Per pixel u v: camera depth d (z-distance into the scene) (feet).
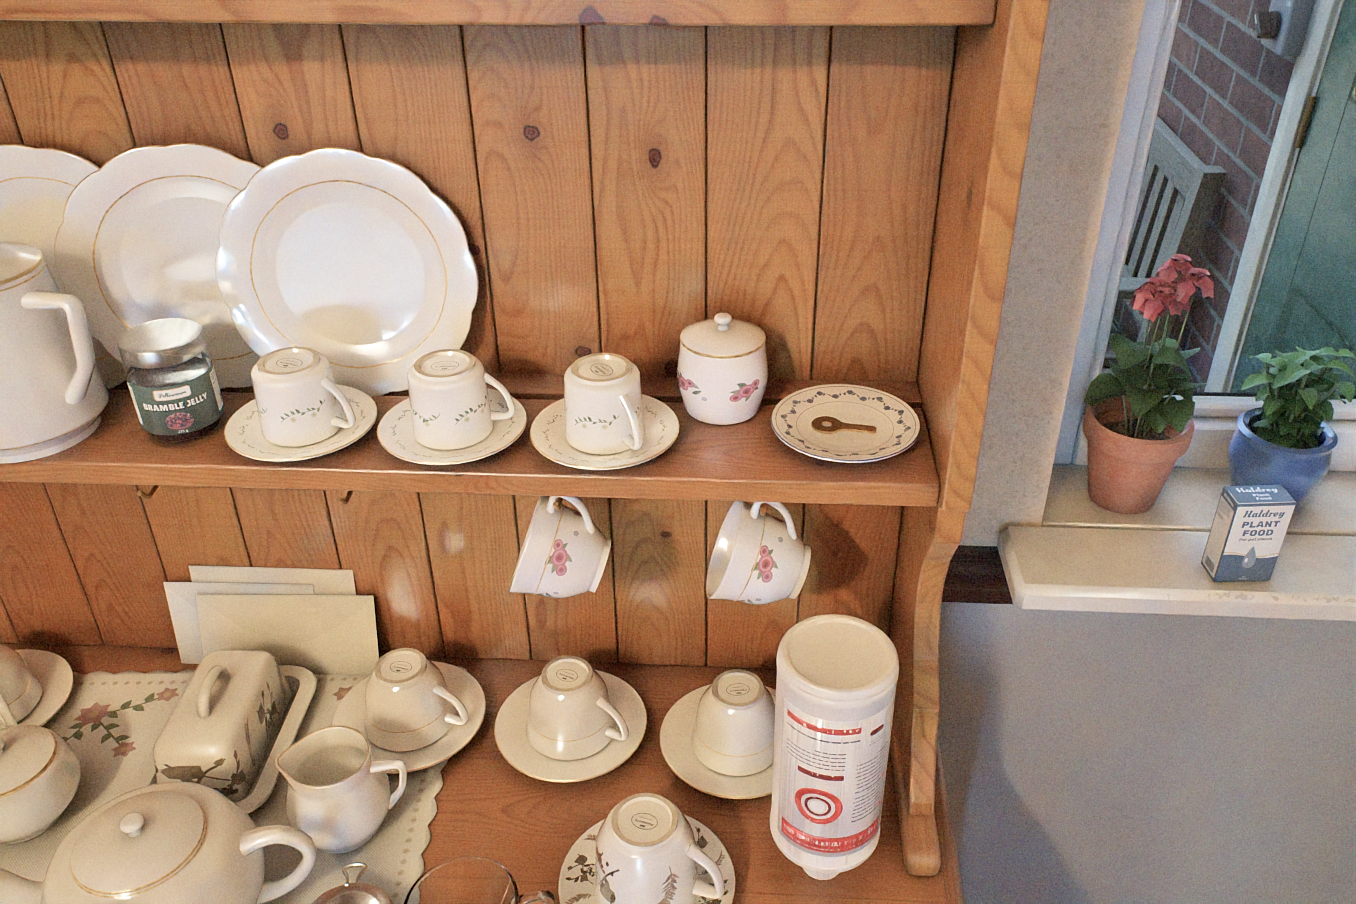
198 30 2.819
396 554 3.669
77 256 3.004
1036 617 3.782
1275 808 4.182
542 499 3.058
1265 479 3.488
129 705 3.729
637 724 3.565
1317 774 4.077
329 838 3.115
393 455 2.918
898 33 2.713
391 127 2.916
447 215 2.996
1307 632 3.740
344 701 3.652
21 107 2.955
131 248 3.044
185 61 2.862
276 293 3.099
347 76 2.858
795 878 3.147
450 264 3.063
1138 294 3.335
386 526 3.610
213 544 3.695
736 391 2.940
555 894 3.114
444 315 3.123
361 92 2.873
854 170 2.896
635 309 3.145
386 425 2.962
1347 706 3.897
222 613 3.774
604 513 3.527
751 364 2.929
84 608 3.882
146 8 2.376
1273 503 3.178
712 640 3.778
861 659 2.762
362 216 3.026
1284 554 3.430
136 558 3.748
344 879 3.158
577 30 2.757
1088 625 3.785
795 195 2.942
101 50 2.862
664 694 3.742
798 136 2.859
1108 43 2.805
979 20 2.280
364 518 3.599
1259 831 4.252
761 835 3.268
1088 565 3.395
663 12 2.310
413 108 2.886
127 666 3.891
